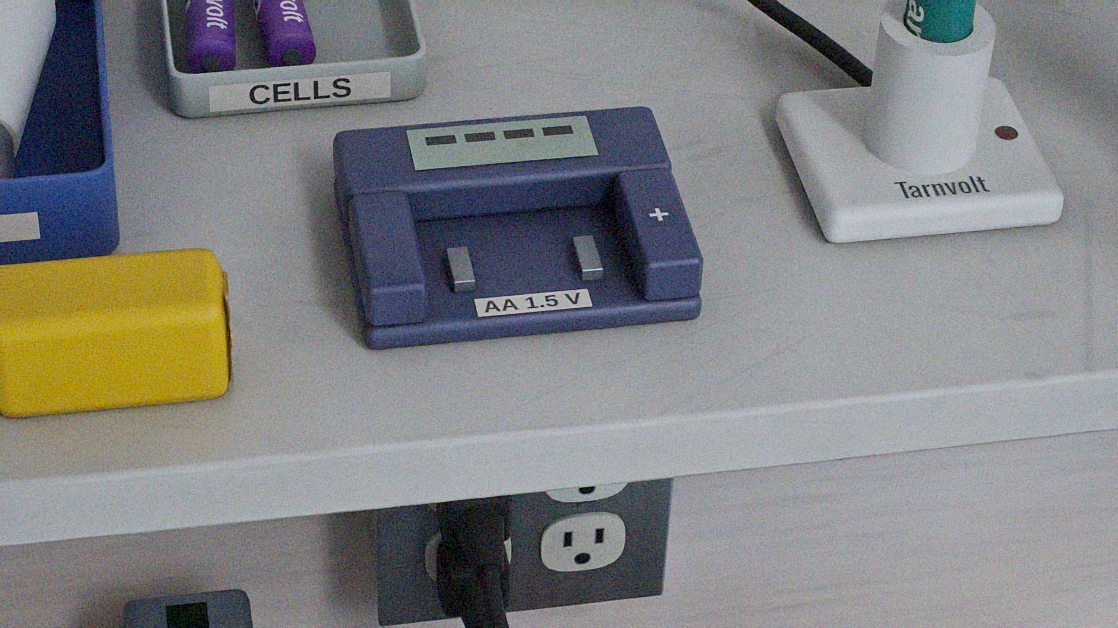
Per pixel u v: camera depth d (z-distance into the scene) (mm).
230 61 727
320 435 626
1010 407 655
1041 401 656
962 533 1111
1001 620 1157
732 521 1078
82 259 626
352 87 725
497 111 732
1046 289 679
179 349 618
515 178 674
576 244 667
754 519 1080
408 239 651
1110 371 655
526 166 676
